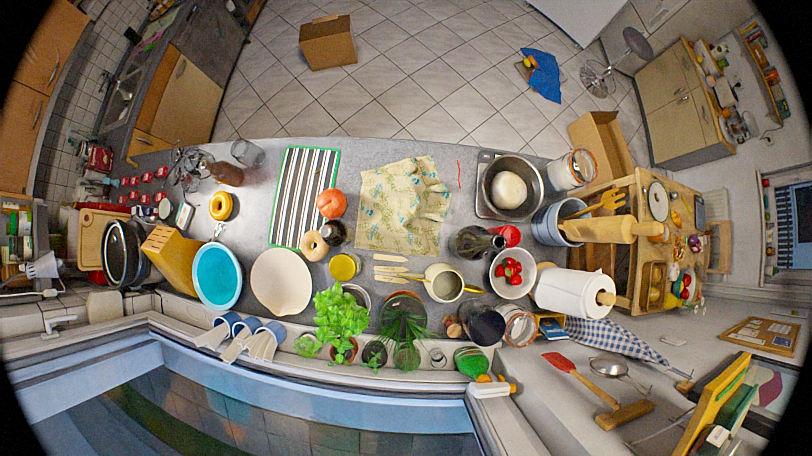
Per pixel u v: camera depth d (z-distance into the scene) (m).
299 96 1.637
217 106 1.526
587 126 1.391
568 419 0.305
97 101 0.680
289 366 0.565
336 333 0.579
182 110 1.170
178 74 1.023
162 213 0.709
